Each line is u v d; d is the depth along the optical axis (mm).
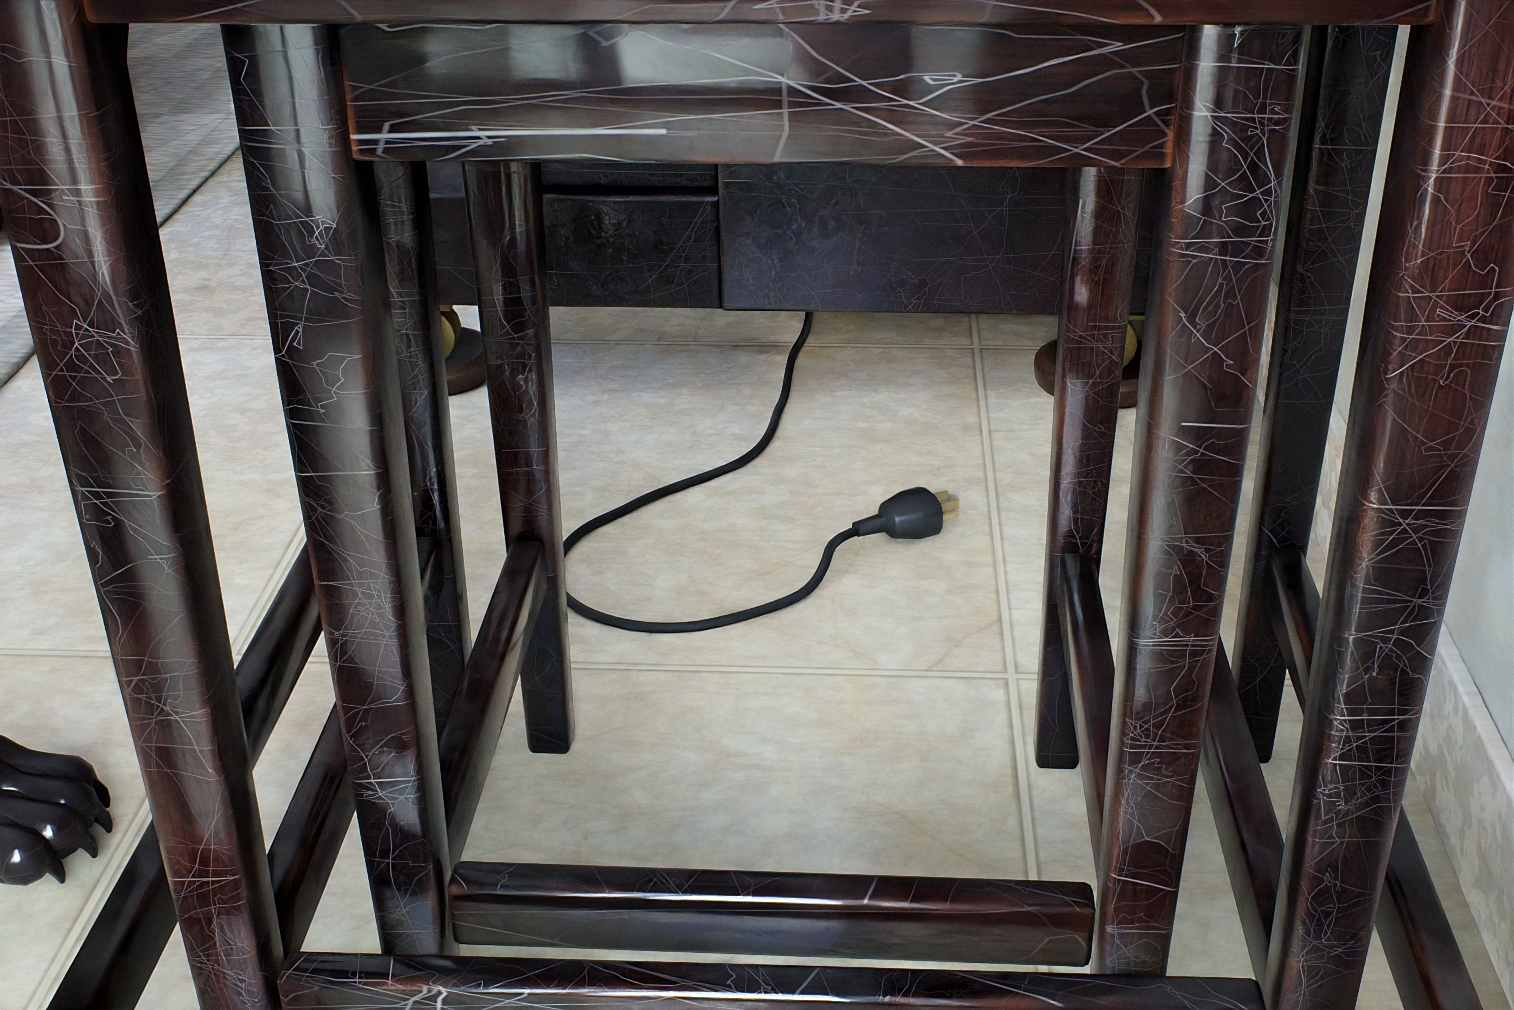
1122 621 565
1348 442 486
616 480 1150
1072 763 881
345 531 547
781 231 1184
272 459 1181
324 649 984
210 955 575
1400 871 625
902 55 471
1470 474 465
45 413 1245
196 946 573
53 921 797
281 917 614
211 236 1543
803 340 1321
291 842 646
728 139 485
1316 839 528
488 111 486
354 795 601
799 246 1188
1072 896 616
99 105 439
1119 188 732
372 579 555
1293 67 459
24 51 429
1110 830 591
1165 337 498
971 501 1120
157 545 497
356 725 585
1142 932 608
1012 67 470
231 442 1203
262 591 1037
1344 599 490
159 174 1674
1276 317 787
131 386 472
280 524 1105
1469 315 443
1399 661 495
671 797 868
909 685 948
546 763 893
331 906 804
